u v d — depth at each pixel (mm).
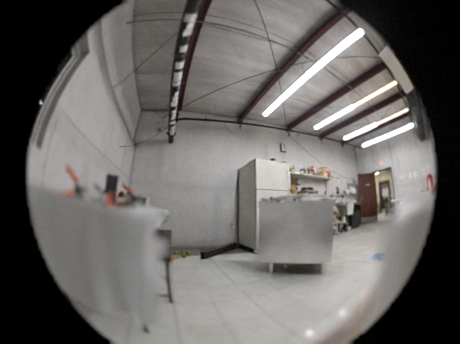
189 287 1258
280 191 2992
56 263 237
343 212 4151
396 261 147
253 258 2352
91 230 358
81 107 819
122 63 1412
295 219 1664
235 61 2150
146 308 351
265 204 1857
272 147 4162
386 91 2110
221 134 3717
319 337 180
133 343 329
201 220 3185
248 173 3176
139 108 2964
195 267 1860
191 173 3303
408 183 3223
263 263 2070
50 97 406
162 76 2286
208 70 2323
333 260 1750
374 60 1440
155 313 363
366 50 1308
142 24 1129
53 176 579
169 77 2355
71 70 506
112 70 1230
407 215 155
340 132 4746
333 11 857
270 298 1060
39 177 403
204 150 3498
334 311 647
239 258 2368
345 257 1738
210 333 608
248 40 1721
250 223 2901
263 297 1090
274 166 3053
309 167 4183
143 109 3123
